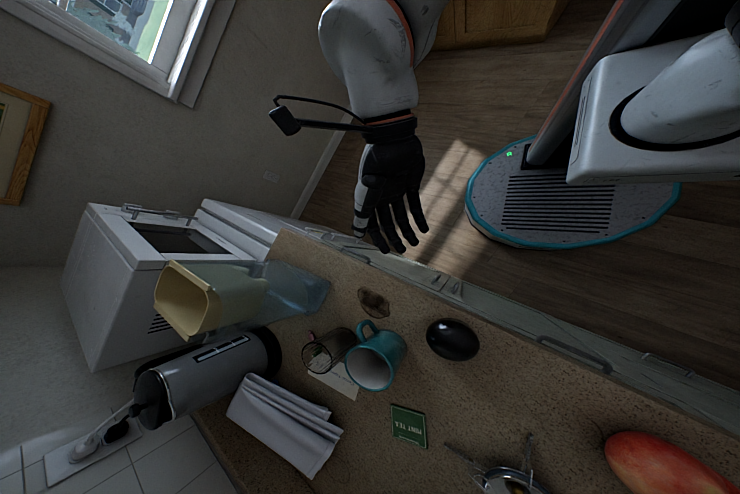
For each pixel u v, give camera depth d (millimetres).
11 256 759
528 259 1031
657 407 245
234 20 860
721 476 199
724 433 227
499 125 1150
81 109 704
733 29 223
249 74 994
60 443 394
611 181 394
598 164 371
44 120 654
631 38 354
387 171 266
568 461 273
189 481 404
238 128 1081
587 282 927
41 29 580
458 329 316
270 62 1031
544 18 974
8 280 709
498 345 320
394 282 405
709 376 758
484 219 908
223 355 435
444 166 1261
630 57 366
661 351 813
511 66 1154
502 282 1069
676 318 805
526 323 569
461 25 1127
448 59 1319
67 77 654
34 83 621
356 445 405
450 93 1291
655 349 821
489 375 321
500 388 313
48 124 673
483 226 913
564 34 1060
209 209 798
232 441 470
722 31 259
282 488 423
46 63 618
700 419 244
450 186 1233
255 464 445
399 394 379
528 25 1026
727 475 220
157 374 362
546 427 286
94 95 708
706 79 263
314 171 1619
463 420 330
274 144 1270
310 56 1154
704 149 318
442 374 351
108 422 446
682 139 315
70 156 738
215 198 1182
